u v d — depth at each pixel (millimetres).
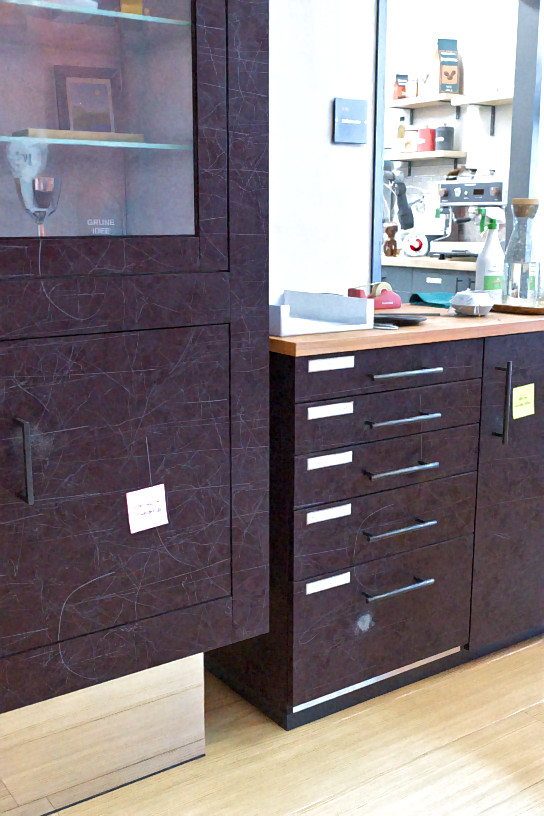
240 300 1725
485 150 5366
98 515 1634
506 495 2290
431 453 2110
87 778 1833
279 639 2009
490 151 5336
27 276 1485
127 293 1590
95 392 1589
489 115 5311
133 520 1676
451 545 2205
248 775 1922
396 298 2490
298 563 1938
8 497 1532
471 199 4817
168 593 1748
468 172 4921
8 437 1514
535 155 4135
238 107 1651
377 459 2017
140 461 1664
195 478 1738
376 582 2081
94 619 1666
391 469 2046
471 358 2131
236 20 1618
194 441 1722
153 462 1679
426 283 5077
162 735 1920
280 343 1863
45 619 1610
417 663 2239
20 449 1529
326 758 1983
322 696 2046
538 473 2347
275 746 2028
